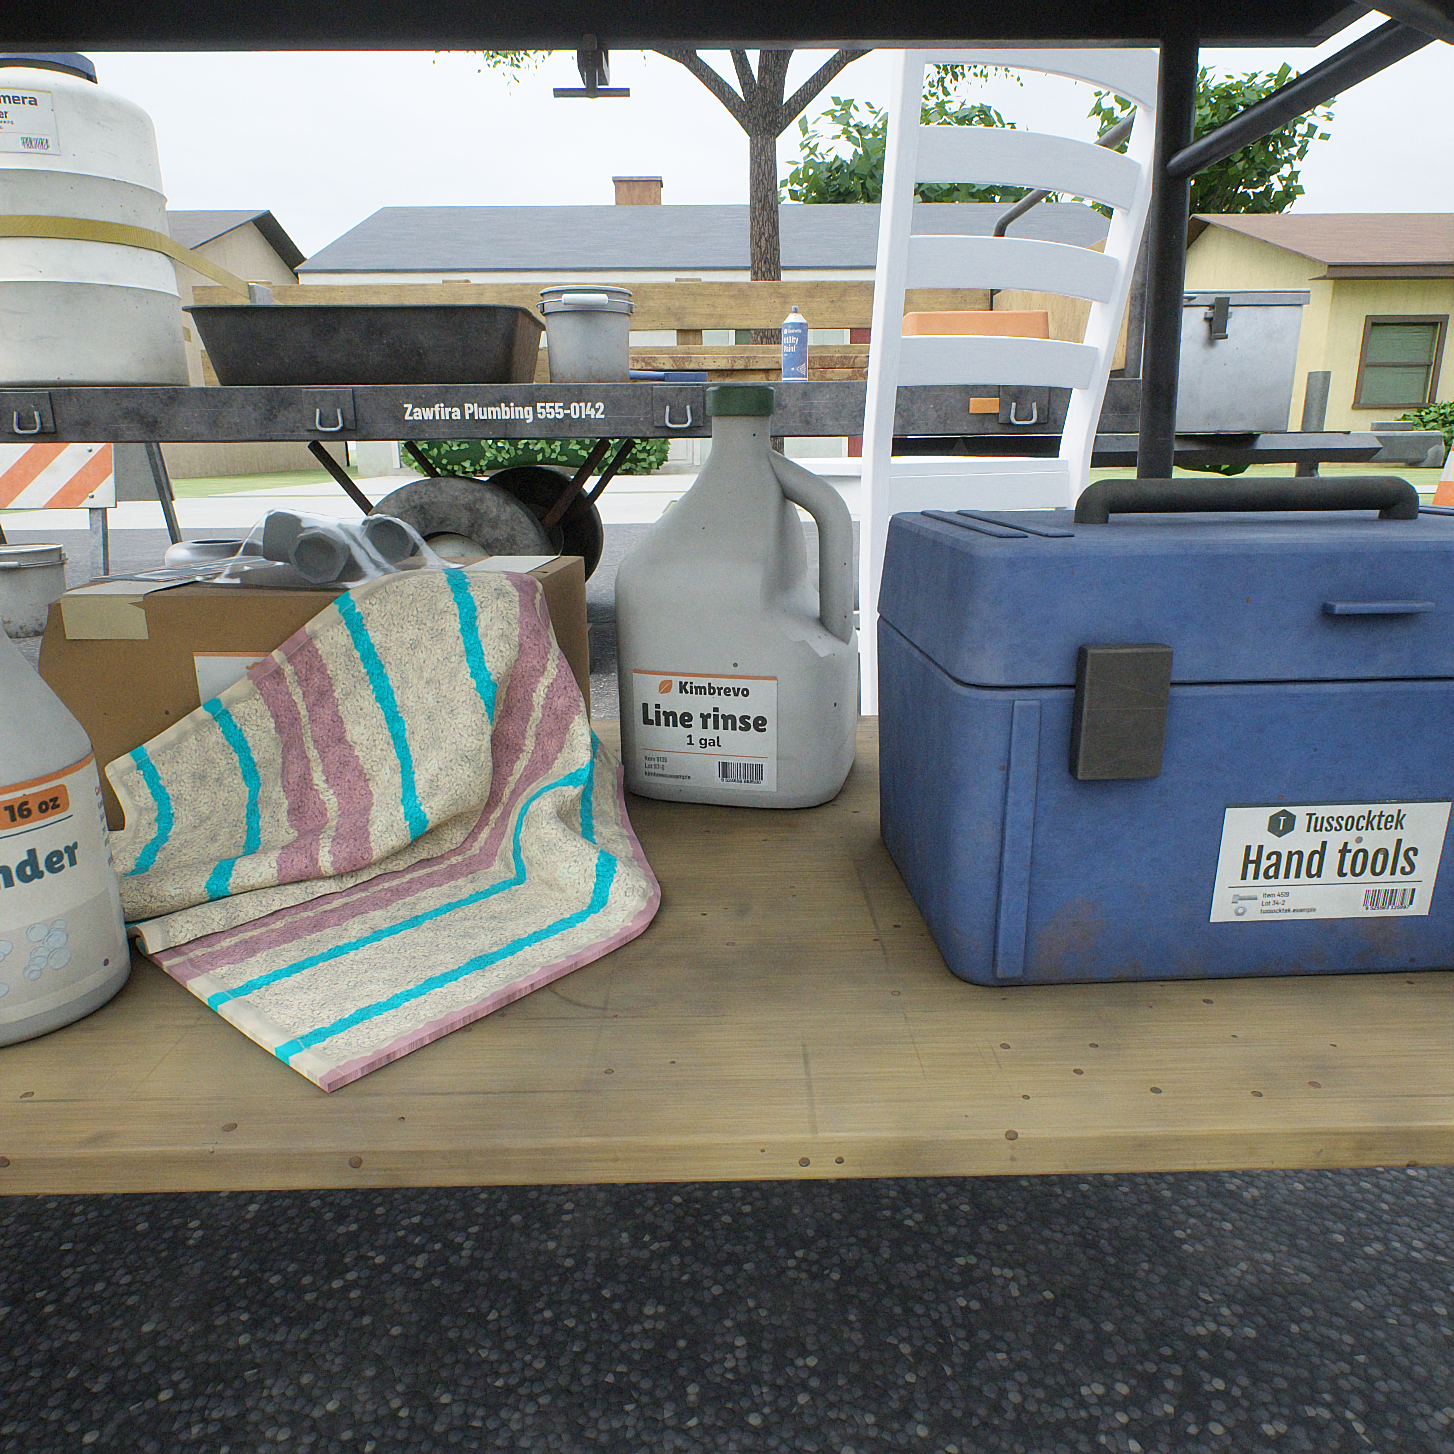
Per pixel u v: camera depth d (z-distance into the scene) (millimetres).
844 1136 354
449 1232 680
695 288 3119
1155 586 403
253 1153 351
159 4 807
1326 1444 531
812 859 587
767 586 630
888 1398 559
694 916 518
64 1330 607
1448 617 411
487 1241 672
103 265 2092
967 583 412
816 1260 654
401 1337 600
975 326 2127
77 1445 537
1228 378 2399
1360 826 432
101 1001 435
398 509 2164
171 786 593
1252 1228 677
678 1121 362
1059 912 437
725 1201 705
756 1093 377
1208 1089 377
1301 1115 362
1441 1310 612
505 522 2177
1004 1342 593
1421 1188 711
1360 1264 646
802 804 661
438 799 539
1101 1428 541
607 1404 557
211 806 584
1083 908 437
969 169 1390
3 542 3438
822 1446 533
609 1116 365
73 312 2080
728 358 2890
